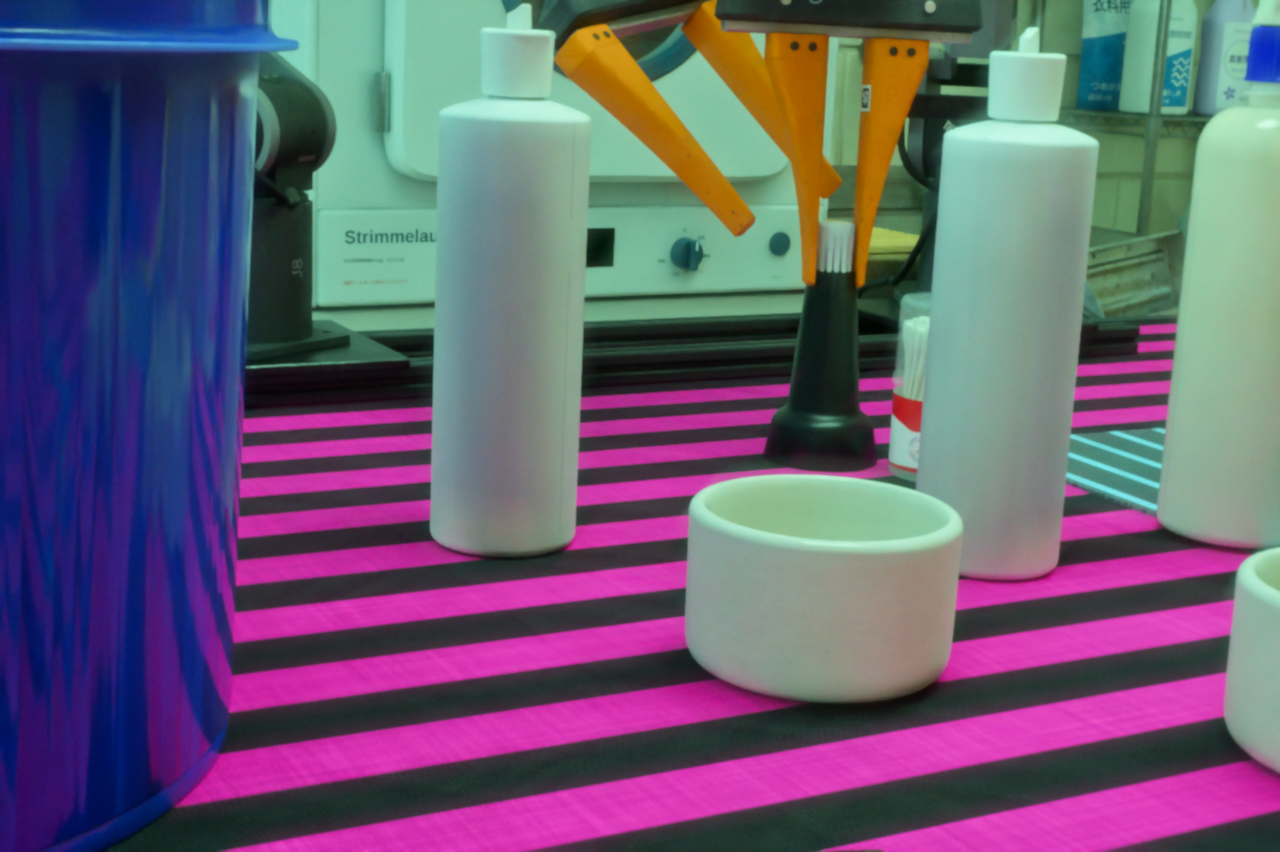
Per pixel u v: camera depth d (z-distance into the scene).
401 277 1.916
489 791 0.525
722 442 0.979
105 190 0.434
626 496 0.859
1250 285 0.783
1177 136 2.813
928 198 1.279
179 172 0.458
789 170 2.133
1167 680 0.643
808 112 0.900
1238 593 0.575
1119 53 2.972
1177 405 0.818
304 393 1.020
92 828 0.472
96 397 0.444
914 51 0.902
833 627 0.591
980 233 0.723
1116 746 0.580
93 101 0.425
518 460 0.740
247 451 0.912
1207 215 0.794
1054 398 0.737
